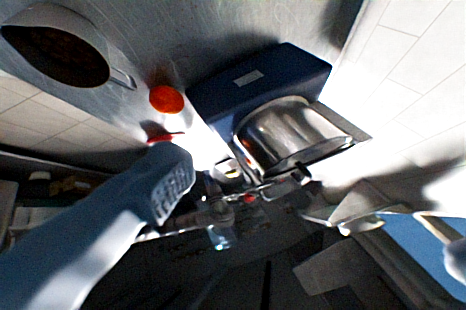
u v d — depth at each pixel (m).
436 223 0.652
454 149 0.354
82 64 0.283
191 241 5.185
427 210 0.517
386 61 0.363
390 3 0.300
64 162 1.597
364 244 1.288
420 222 0.697
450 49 0.272
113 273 4.503
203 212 0.561
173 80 0.388
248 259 4.786
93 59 0.291
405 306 1.287
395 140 0.463
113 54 0.300
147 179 0.057
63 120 1.188
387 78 0.382
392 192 0.606
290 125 0.307
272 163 0.319
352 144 0.344
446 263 0.058
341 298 1.647
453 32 0.258
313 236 2.007
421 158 0.430
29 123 1.123
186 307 2.568
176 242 5.592
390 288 1.335
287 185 1.299
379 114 0.457
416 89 0.347
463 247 0.054
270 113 0.333
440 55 0.286
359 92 0.469
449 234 0.629
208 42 0.336
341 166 0.808
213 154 0.839
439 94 0.319
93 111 0.391
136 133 0.509
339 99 0.551
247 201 0.359
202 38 0.326
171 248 5.272
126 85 0.278
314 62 0.320
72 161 1.622
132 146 1.723
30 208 1.018
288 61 0.342
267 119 0.332
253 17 0.322
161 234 0.646
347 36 0.384
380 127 0.480
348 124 0.351
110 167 1.943
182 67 0.366
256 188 0.365
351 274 1.248
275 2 0.311
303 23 0.367
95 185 1.743
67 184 1.512
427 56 0.301
